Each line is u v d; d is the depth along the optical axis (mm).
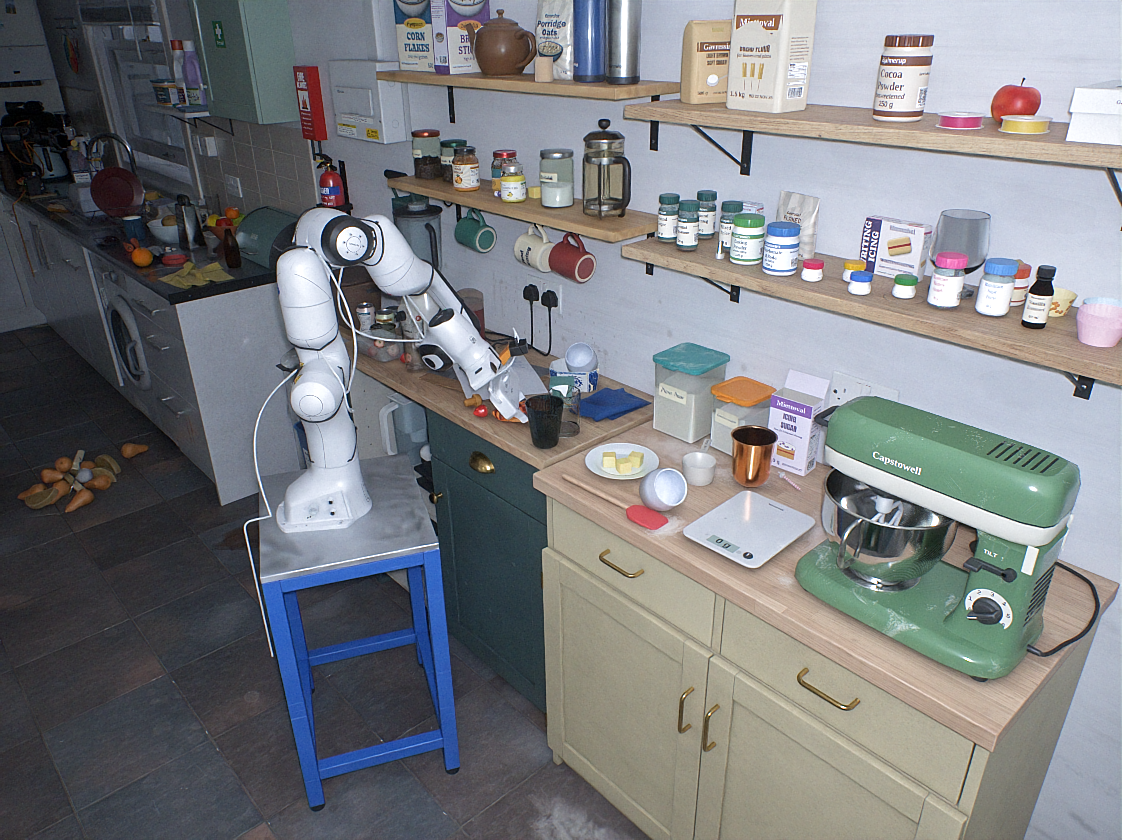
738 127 1459
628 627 1744
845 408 1335
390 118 2571
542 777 2184
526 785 2162
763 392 1826
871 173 1553
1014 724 1207
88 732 2348
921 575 1338
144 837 2044
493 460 2051
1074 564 1494
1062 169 1317
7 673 2566
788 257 1522
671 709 1733
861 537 1303
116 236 3818
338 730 2339
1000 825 1482
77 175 4753
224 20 3005
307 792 2064
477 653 2457
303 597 2875
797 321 1776
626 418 2055
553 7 1879
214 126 3599
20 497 3474
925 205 1496
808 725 1433
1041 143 1115
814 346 1763
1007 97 1252
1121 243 1288
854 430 1304
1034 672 1254
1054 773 1651
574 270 2012
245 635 2704
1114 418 1371
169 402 3546
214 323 3153
